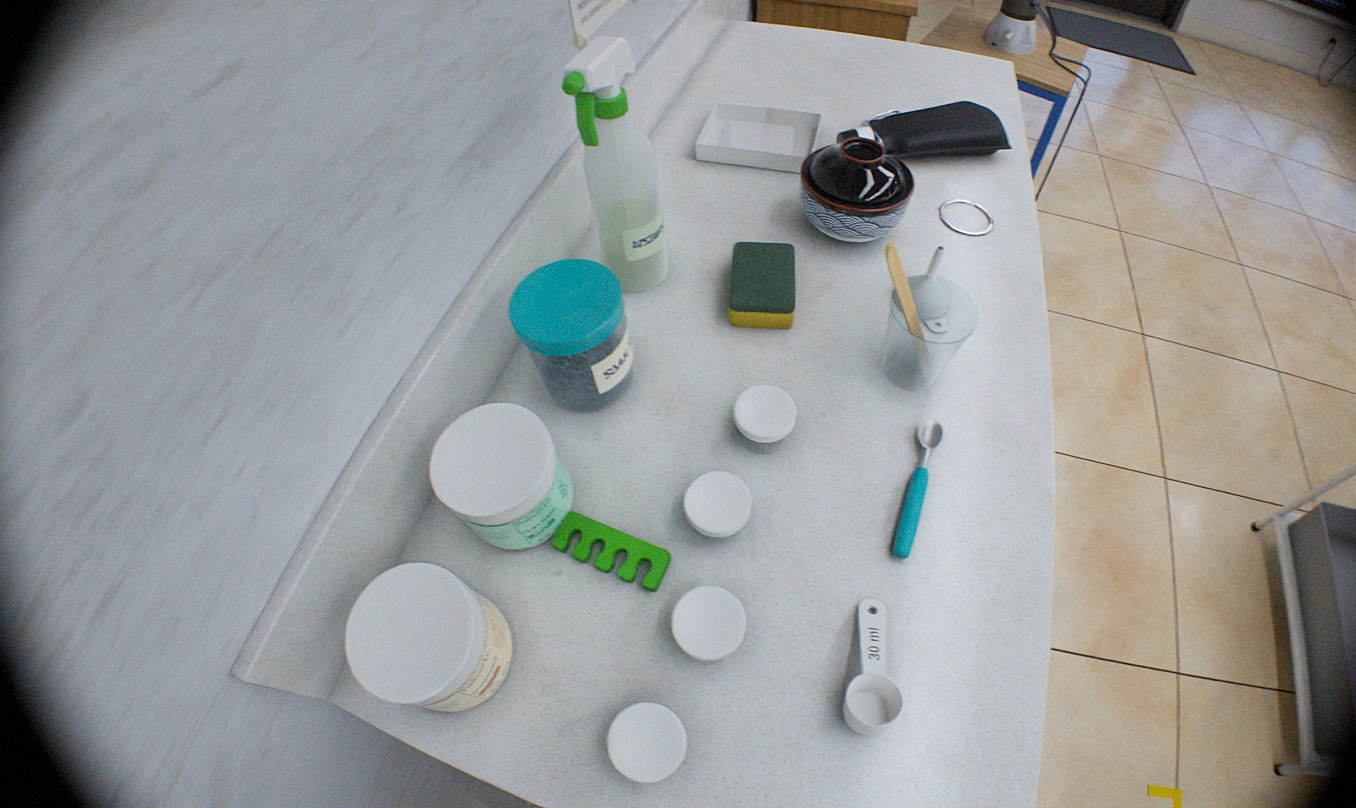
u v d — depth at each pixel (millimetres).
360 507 404
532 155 553
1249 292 1750
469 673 345
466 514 393
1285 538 1152
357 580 412
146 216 224
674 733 350
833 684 393
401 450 440
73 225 191
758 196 703
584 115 431
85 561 219
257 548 331
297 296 329
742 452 505
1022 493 467
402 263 417
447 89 411
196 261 257
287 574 353
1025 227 657
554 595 441
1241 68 2832
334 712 424
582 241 671
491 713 390
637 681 402
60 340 196
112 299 217
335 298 361
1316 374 1533
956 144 713
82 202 193
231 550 311
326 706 414
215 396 285
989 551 441
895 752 363
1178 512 1323
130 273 223
